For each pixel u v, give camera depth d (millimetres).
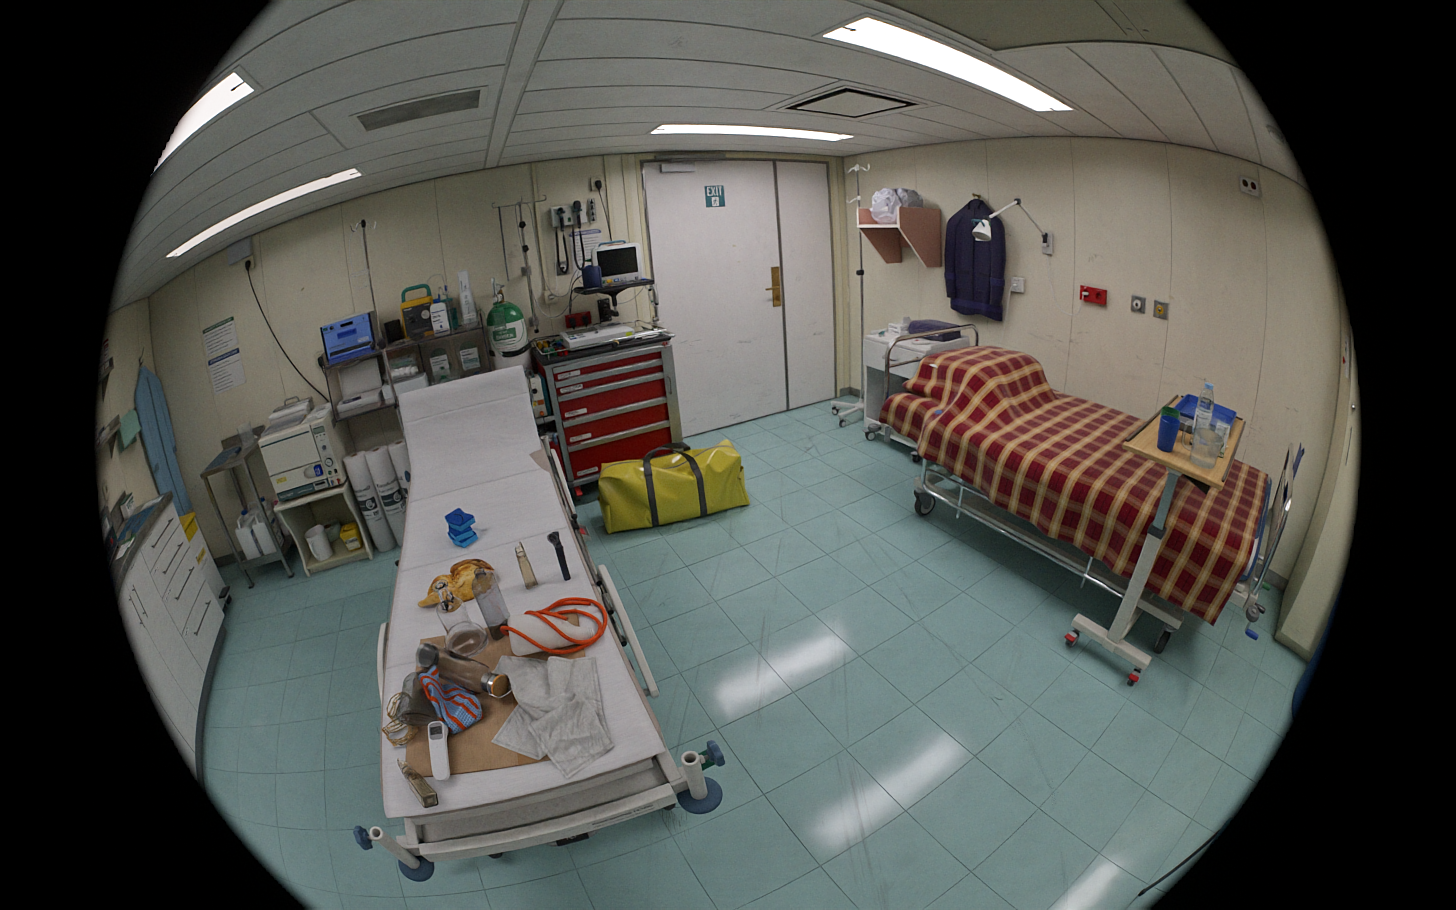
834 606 1997
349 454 2360
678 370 3582
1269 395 1349
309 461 2106
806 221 3684
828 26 1058
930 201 3054
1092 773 1031
